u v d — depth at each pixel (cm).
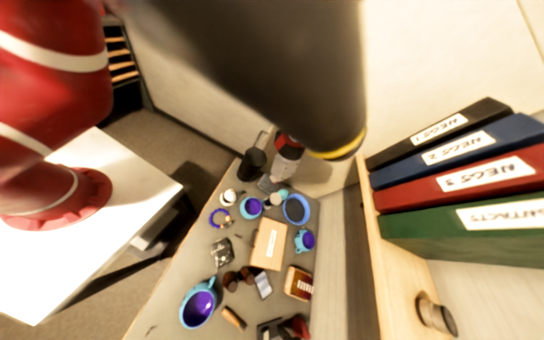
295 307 51.2
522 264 19.4
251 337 41.1
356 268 46.8
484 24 20.2
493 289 22.5
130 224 38.9
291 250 62.2
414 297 23.9
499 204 16.0
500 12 18.9
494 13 19.1
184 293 39.2
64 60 15.6
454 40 22.6
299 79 5.6
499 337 20.0
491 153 19.3
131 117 135.6
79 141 41.8
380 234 27.7
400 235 24.4
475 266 25.5
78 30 14.1
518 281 20.9
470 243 18.5
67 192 29.8
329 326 44.2
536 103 25.1
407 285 24.6
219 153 166.4
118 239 36.1
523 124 17.0
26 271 26.8
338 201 72.7
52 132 18.6
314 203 83.4
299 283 48.6
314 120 8.6
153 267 93.5
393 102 33.9
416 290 25.1
